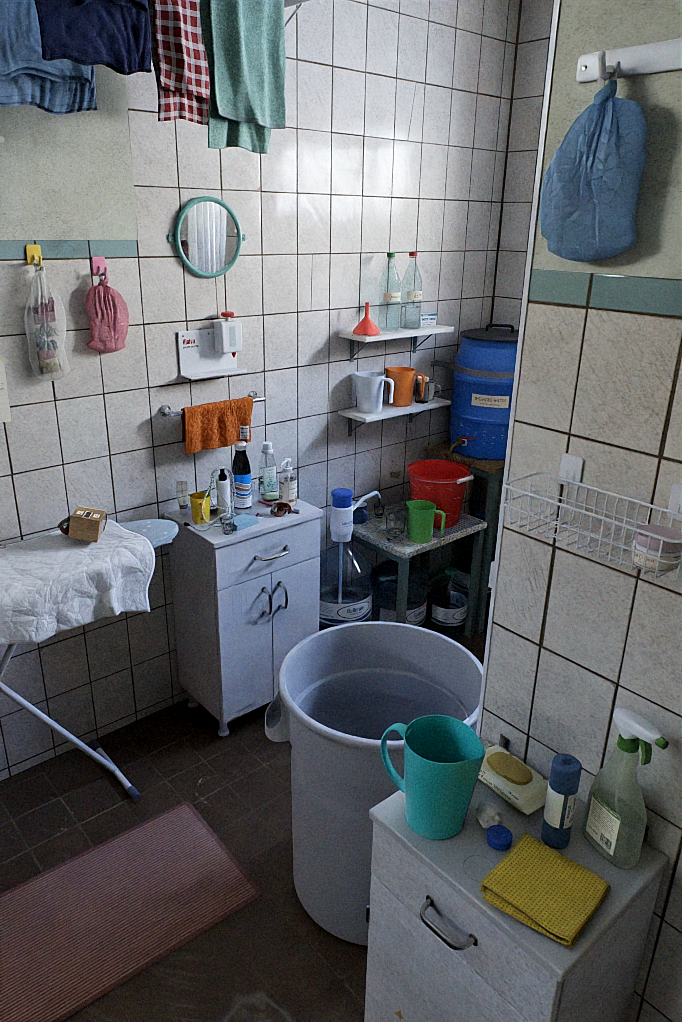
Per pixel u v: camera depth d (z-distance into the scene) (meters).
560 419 1.224
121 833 2.286
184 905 2.051
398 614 3.014
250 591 2.547
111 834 2.287
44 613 1.987
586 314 1.147
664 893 1.283
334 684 2.150
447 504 3.080
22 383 2.159
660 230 1.032
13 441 2.191
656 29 0.976
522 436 1.291
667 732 1.206
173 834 2.285
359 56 2.592
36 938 1.950
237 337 2.527
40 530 2.326
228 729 2.750
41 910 2.028
